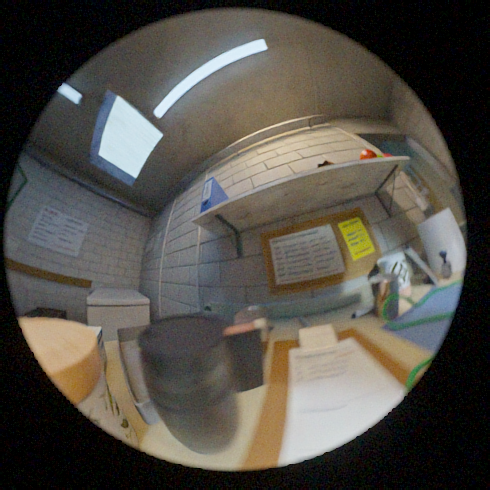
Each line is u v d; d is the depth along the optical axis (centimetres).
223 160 98.5
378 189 17.8
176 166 107.5
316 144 45.7
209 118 60.3
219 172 90.7
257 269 43.8
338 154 35.2
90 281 52.1
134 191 121.3
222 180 82.3
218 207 35.5
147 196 141.6
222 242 58.7
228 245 56.0
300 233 37.5
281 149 60.8
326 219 33.0
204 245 65.5
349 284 22.5
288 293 32.9
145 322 57.5
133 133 54.5
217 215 39.0
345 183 21.9
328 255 29.3
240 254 49.5
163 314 68.0
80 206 47.0
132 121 40.7
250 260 46.9
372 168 12.0
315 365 6.4
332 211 33.5
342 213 29.5
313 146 47.0
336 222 30.3
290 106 44.7
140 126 51.5
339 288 24.3
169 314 64.2
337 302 21.9
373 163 10.4
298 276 33.0
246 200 33.0
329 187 25.3
